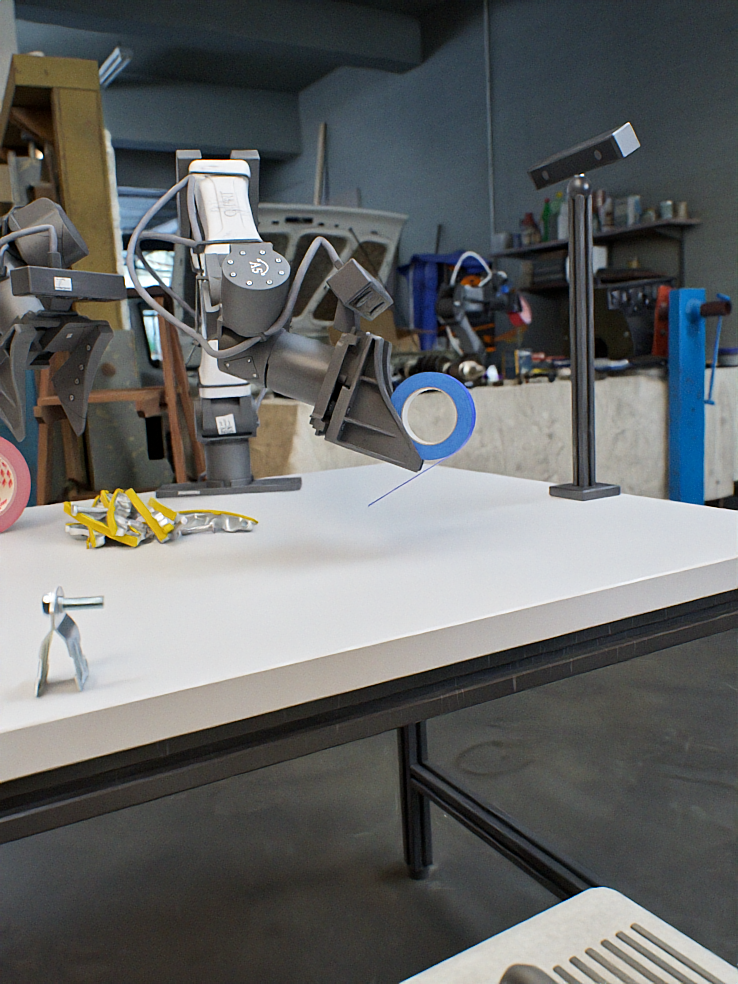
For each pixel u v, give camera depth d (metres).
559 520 0.887
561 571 0.687
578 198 0.960
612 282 5.738
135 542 0.857
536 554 0.748
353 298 0.711
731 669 2.387
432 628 0.565
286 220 4.657
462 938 1.354
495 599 0.620
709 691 2.247
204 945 1.370
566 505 0.968
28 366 0.950
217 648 0.547
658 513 0.895
